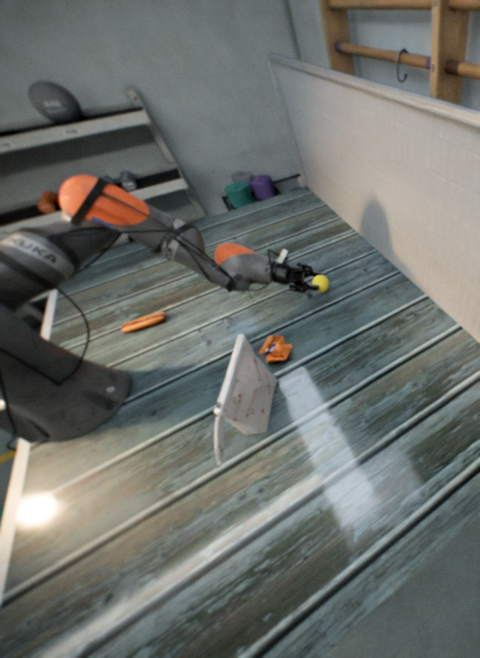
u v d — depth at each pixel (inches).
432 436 31.93
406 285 48.06
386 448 31.37
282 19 76.37
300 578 24.82
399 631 41.68
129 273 54.40
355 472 29.99
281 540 26.61
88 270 55.74
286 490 29.26
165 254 37.08
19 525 28.55
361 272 50.87
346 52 55.10
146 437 33.64
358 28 56.89
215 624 23.28
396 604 43.51
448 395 34.97
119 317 46.85
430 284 43.87
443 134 28.58
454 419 33.03
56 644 23.04
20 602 24.80
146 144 76.44
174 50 69.51
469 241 32.34
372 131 38.62
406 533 26.44
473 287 35.43
